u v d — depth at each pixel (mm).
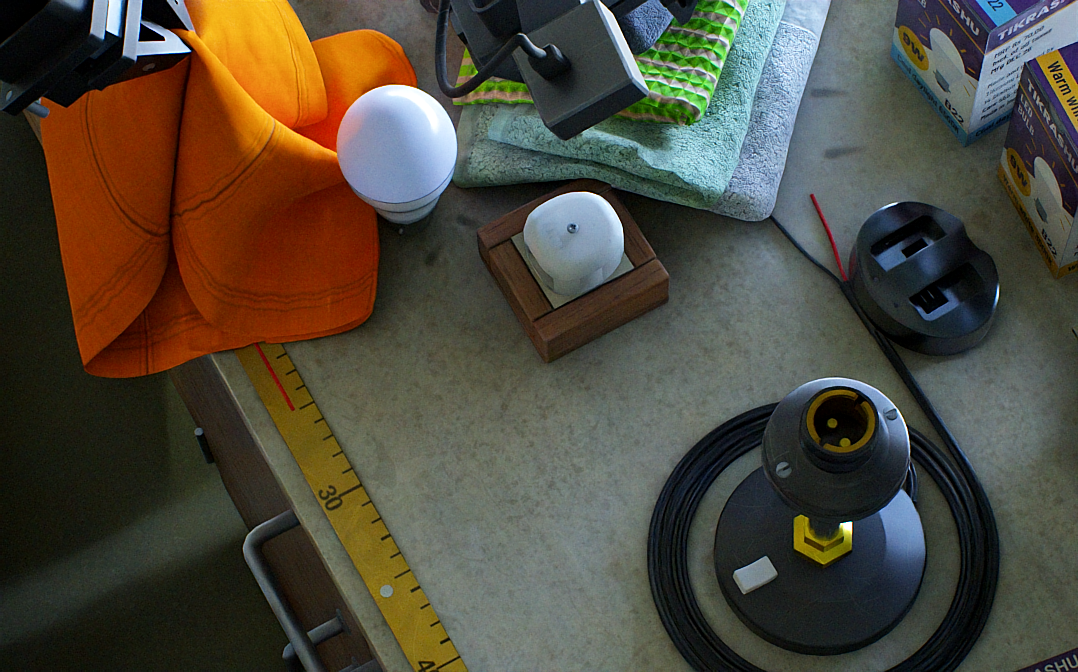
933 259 1419
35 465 2385
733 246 1453
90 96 1390
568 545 1395
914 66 1471
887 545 1368
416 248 1457
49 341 2428
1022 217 1453
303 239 1457
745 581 1357
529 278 1416
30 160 2494
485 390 1427
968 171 1466
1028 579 1382
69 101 1312
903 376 1419
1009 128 1418
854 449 1225
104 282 1433
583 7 1200
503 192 1468
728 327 1437
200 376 1866
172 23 1321
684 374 1427
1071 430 1411
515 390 1426
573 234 1397
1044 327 1432
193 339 1442
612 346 1434
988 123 1463
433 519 1401
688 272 1449
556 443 1415
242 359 1434
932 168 1468
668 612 1376
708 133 1438
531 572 1390
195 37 1328
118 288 1432
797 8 1487
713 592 1384
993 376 1423
